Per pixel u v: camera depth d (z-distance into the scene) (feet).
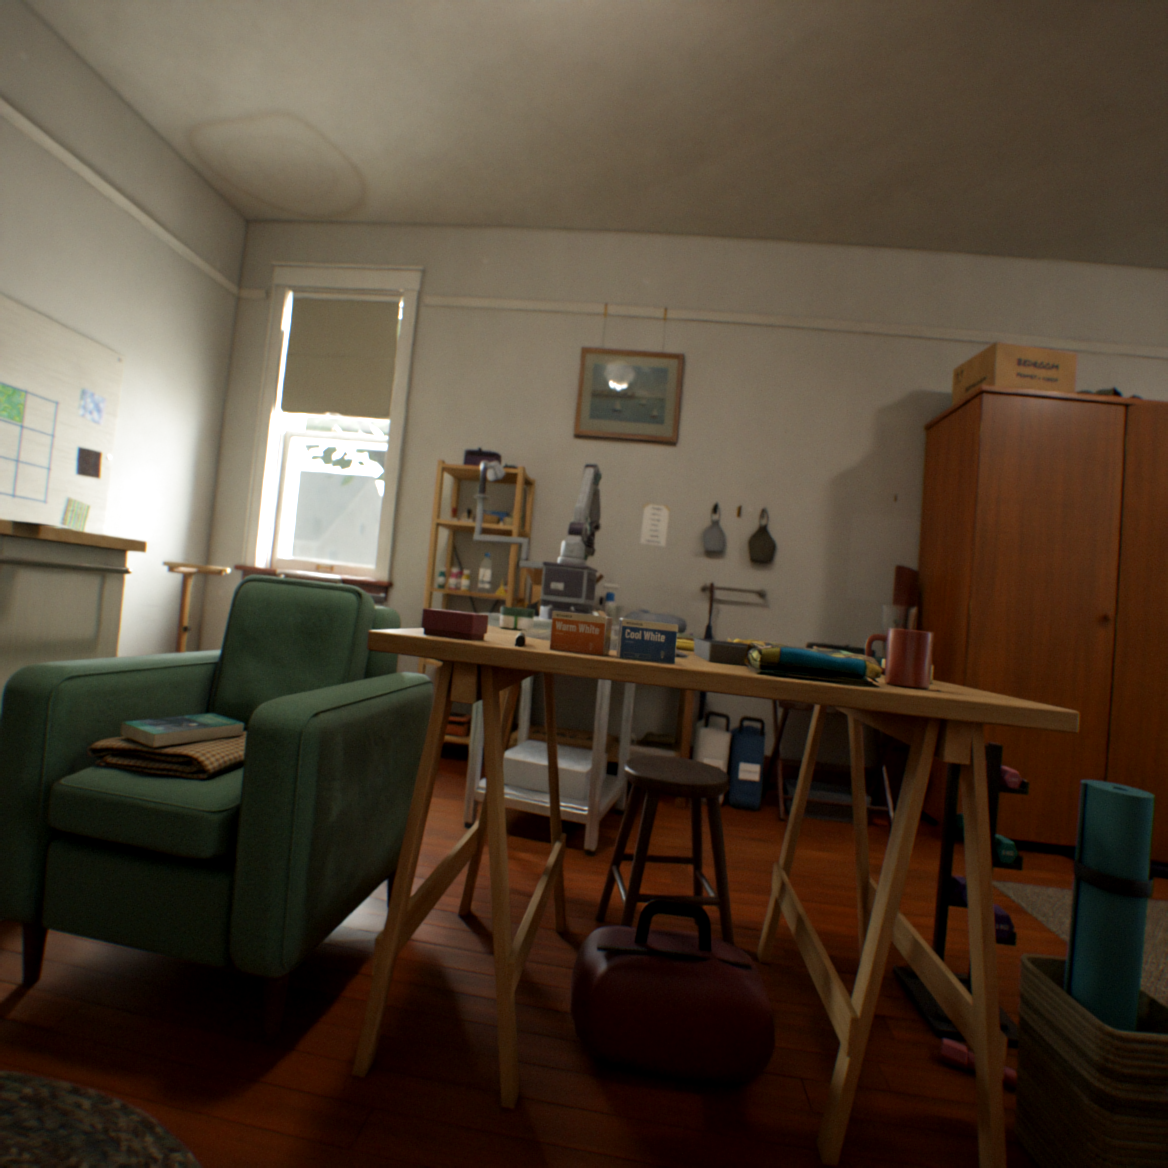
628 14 7.232
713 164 9.558
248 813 3.422
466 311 11.820
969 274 10.910
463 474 11.045
